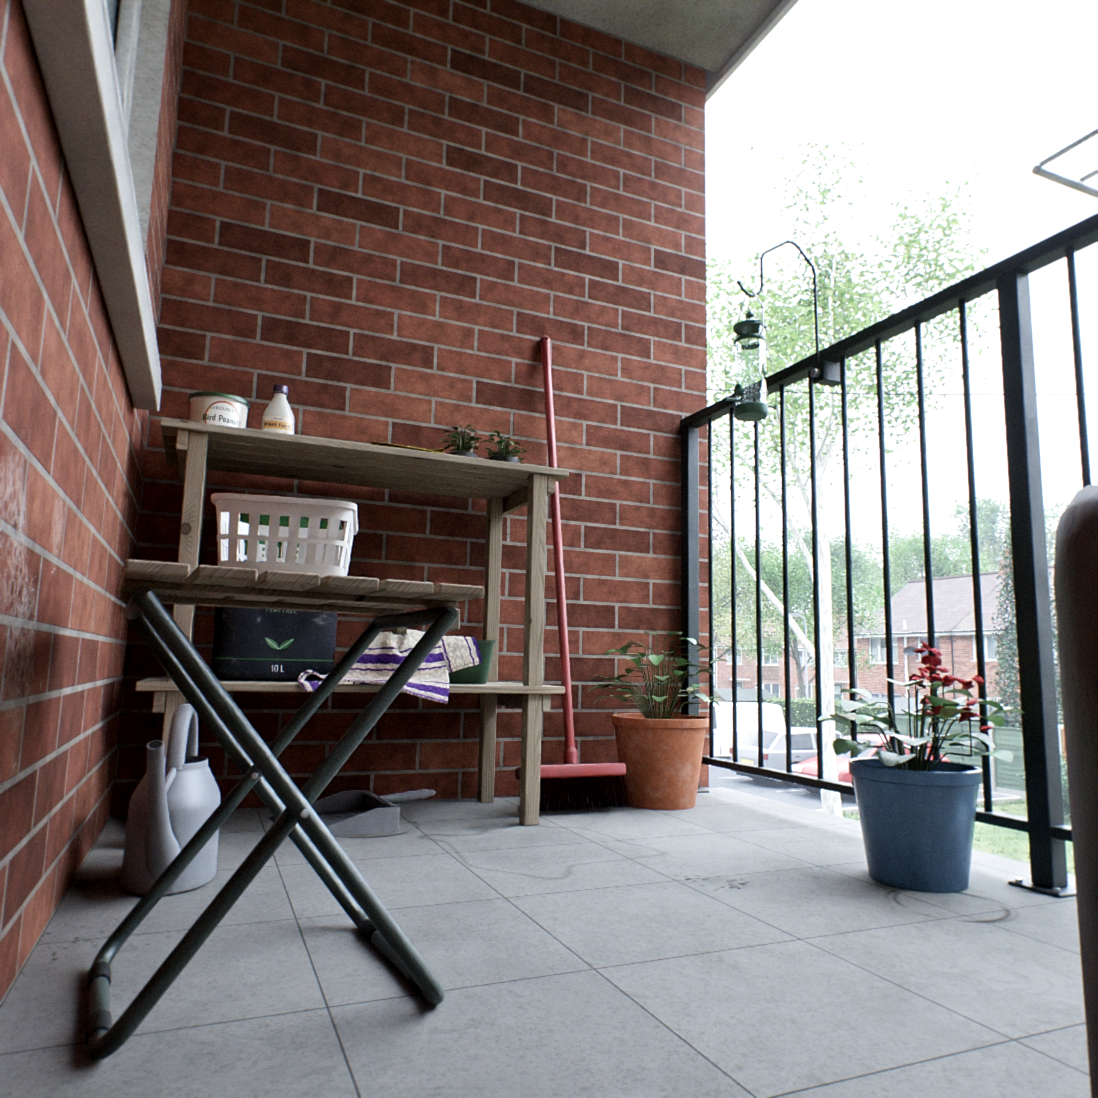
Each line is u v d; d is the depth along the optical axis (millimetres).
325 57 2131
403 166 2184
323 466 1815
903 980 906
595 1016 795
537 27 2412
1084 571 61
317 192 2079
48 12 587
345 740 793
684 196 2560
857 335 1772
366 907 763
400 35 2227
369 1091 647
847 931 1073
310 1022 768
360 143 2142
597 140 2451
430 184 2210
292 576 756
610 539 2305
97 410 1095
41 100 666
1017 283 1430
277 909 1113
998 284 1460
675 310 2493
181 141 1957
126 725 1763
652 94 2557
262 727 1874
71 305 859
